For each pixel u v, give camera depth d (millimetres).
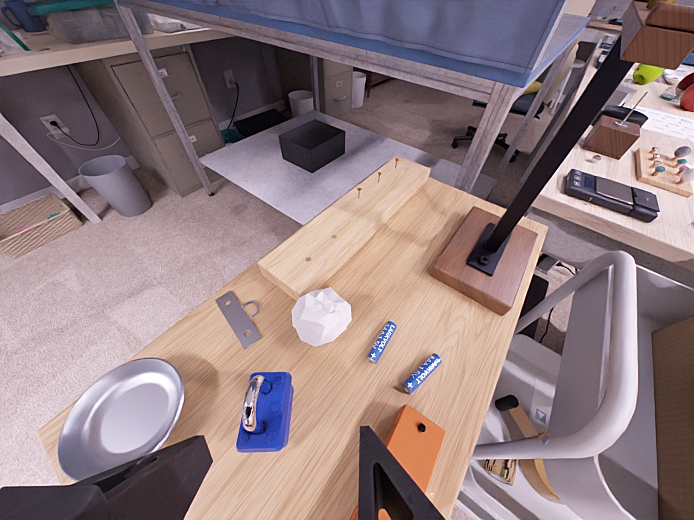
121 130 1423
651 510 250
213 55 1745
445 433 180
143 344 964
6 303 1040
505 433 521
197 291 1123
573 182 415
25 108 1210
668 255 363
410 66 446
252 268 292
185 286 1136
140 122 1184
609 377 223
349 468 182
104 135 1494
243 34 627
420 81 451
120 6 886
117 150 1577
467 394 218
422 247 326
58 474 172
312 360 230
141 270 1179
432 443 175
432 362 223
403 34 401
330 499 171
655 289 368
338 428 198
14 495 67
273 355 231
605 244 435
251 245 1311
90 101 1379
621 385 212
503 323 263
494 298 259
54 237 1265
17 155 1261
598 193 397
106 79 1081
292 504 169
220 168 1346
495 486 466
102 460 172
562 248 483
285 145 1344
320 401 209
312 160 1303
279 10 508
